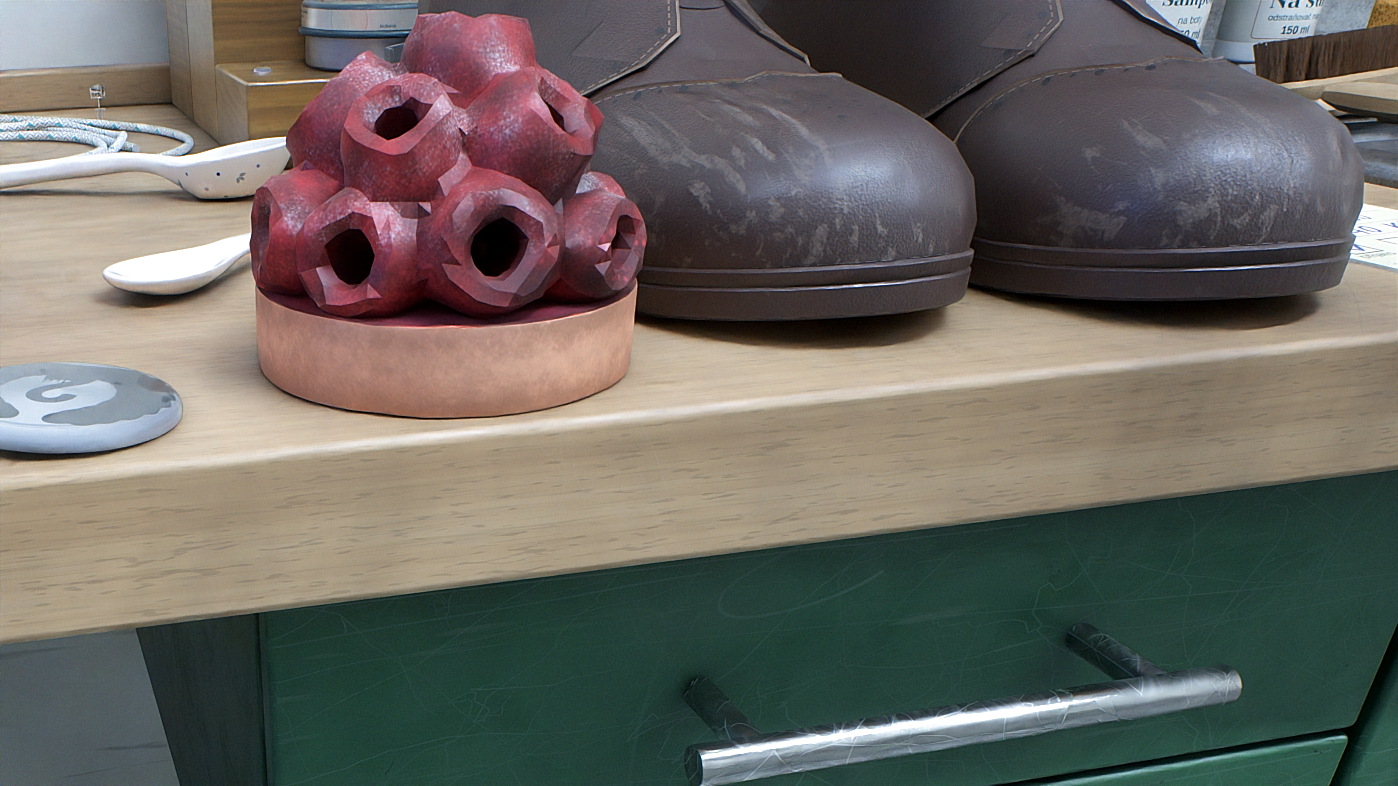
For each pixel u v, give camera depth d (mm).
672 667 408
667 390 343
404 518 330
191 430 327
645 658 404
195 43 695
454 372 323
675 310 382
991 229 405
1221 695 404
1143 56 406
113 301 429
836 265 357
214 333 396
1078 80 397
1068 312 393
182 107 765
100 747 1034
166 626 642
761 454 344
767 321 393
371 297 319
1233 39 848
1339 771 506
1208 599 442
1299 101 373
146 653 784
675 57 407
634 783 427
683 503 346
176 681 633
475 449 326
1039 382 351
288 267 336
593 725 412
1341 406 377
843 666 422
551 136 308
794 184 354
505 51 319
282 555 328
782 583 402
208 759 549
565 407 334
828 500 355
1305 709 479
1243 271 364
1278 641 459
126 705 1021
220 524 321
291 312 334
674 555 353
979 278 413
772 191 356
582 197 325
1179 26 809
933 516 365
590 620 393
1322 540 441
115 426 314
